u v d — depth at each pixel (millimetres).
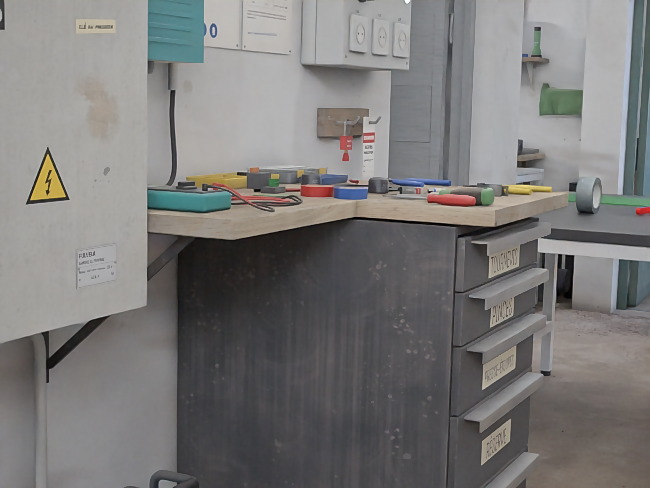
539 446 3366
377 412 2011
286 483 2117
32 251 1427
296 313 2066
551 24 6022
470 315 1956
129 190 1600
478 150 3886
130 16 1569
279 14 2459
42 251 1444
